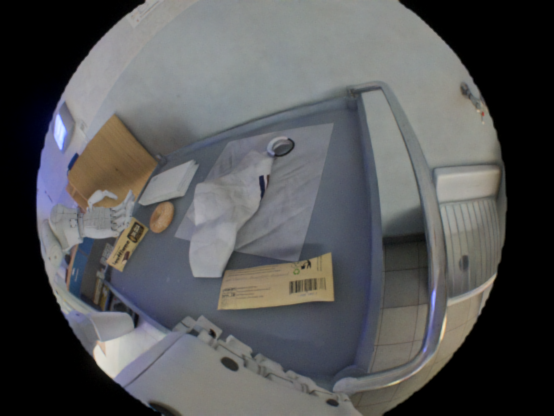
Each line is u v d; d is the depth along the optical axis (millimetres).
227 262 313
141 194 643
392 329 752
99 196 366
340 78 442
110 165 650
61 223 244
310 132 422
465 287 501
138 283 393
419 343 612
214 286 301
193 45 420
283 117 494
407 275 877
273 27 362
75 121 701
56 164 1001
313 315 216
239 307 248
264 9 319
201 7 310
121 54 408
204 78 513
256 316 244
